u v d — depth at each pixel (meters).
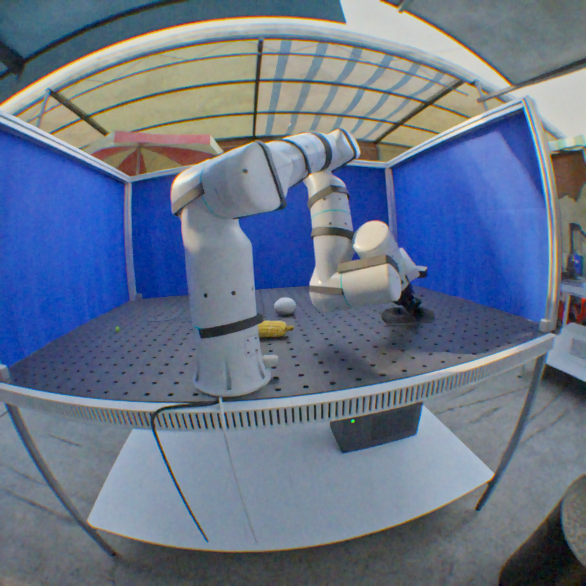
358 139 4.193
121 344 0.753
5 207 0.451
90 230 1.084
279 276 1.712
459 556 0.536
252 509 0.827
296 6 0.958
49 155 0.638
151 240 1.565
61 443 1.220
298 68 2.047
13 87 0.684
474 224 0.989
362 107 2.867
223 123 3.286
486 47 0.937
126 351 0.694
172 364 0.615
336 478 0.989
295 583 0.588
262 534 0.698
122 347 0.726
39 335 0.667
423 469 0.941
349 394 0.467
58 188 0.758
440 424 1.236
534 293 0.684
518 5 0.406
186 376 0.553
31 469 0.837
